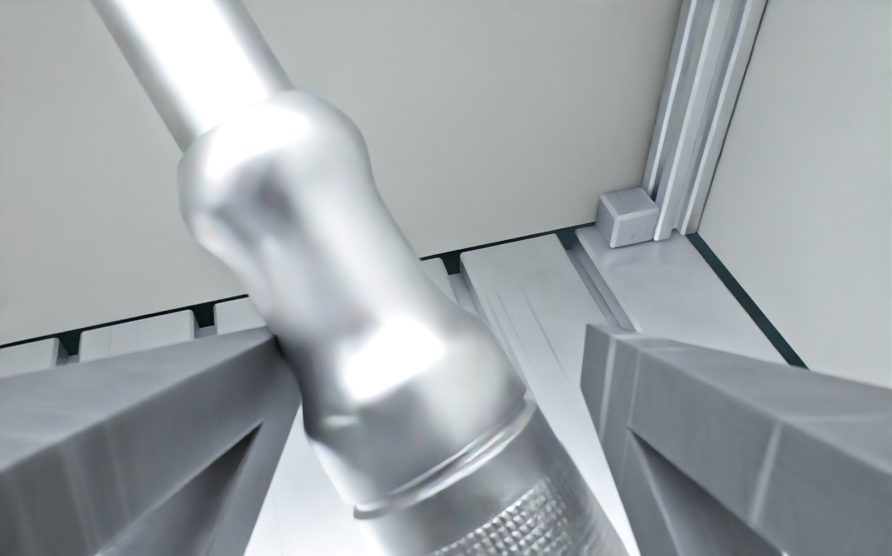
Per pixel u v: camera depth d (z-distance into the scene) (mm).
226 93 82
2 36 206
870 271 220
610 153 294
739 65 254
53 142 231
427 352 78
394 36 236
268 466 86
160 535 71
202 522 72
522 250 310
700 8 249
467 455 77
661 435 72
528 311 285
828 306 242
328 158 80
